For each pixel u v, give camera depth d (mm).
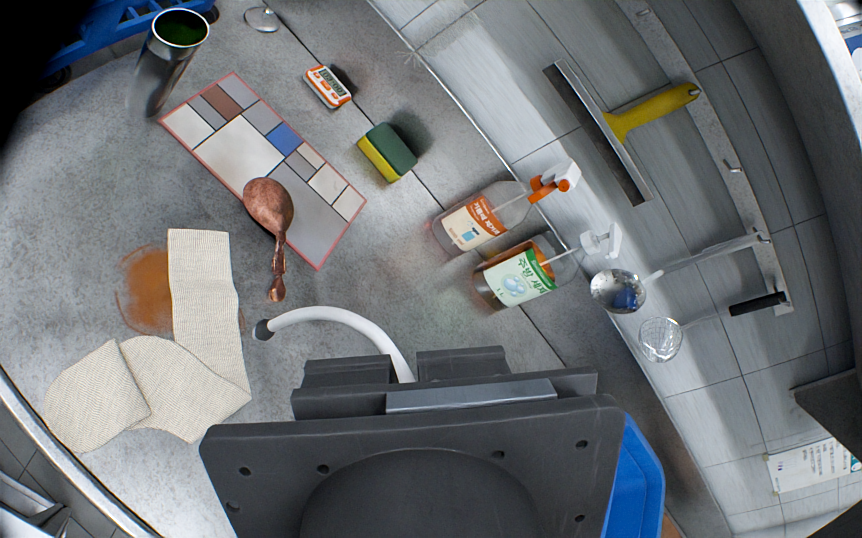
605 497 118
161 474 349
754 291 736
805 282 681
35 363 268
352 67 663
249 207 488
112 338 343
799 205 599
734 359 849
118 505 293
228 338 445
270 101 568
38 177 283
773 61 430
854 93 249
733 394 909
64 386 288
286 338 508
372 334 213
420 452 101
